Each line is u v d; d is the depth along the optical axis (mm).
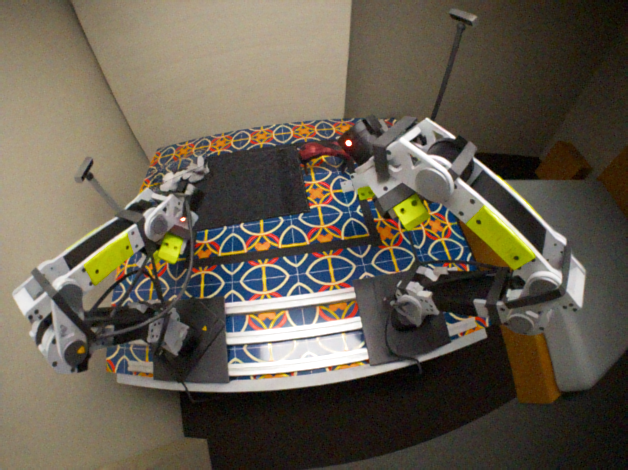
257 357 559
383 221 776
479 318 600
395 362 554
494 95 1592
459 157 219
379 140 264
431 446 942
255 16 646
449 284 383
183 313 565
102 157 761
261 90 941
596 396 859
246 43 737
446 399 1088
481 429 952
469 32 1118
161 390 934
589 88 1255
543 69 1266
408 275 461
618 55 800
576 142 1664
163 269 678
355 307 632
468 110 1753
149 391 836
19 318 311
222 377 496
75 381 447
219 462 892
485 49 1219
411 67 1410
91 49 542
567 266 182
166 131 992
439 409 1061
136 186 1051
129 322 306
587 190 1268
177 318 445
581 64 1105
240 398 1115
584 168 1473
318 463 927
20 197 353
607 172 1318
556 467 668
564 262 183
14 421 194
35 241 411
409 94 1617
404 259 705
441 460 884
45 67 354
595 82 1157
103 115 729
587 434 723
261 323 606
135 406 698
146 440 660
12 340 271
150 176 905
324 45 800
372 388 1157
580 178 1623
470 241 1600
